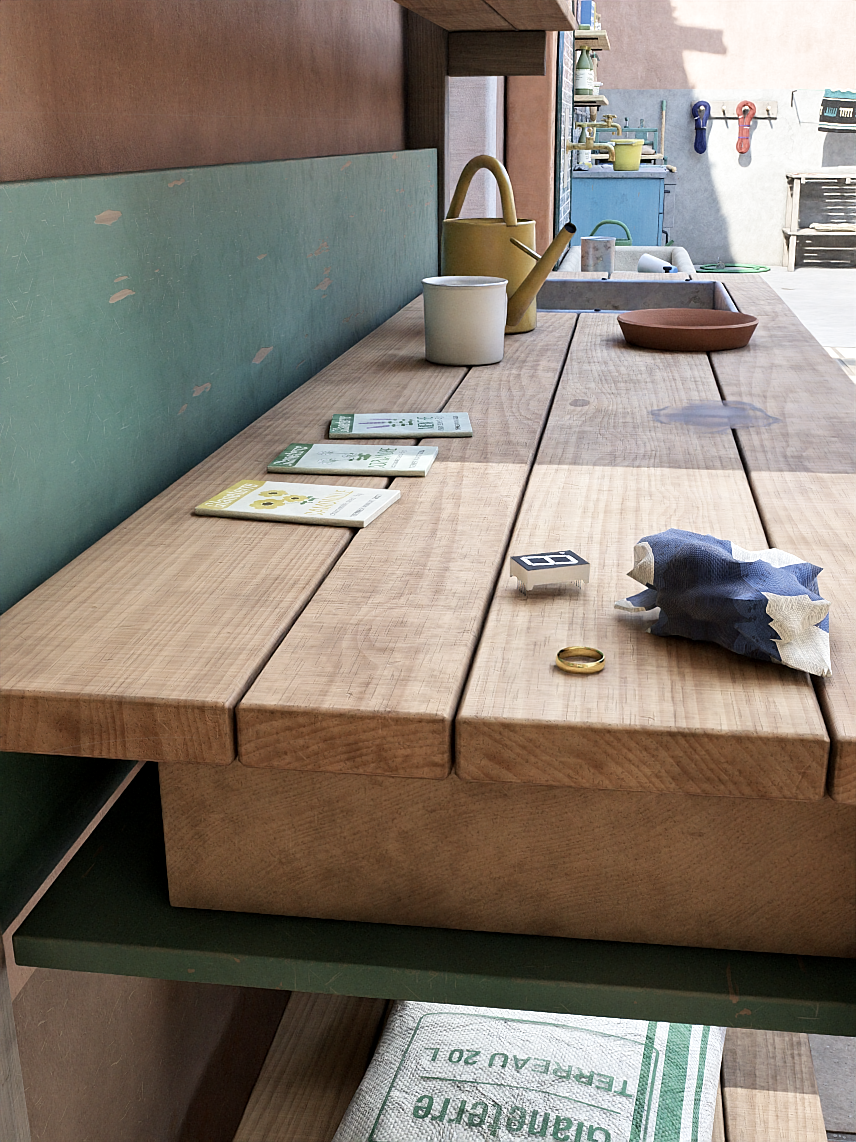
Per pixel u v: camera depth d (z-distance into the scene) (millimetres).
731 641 571
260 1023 1443
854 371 5878
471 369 1294
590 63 6523
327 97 1578
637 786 524
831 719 525
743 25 9994
